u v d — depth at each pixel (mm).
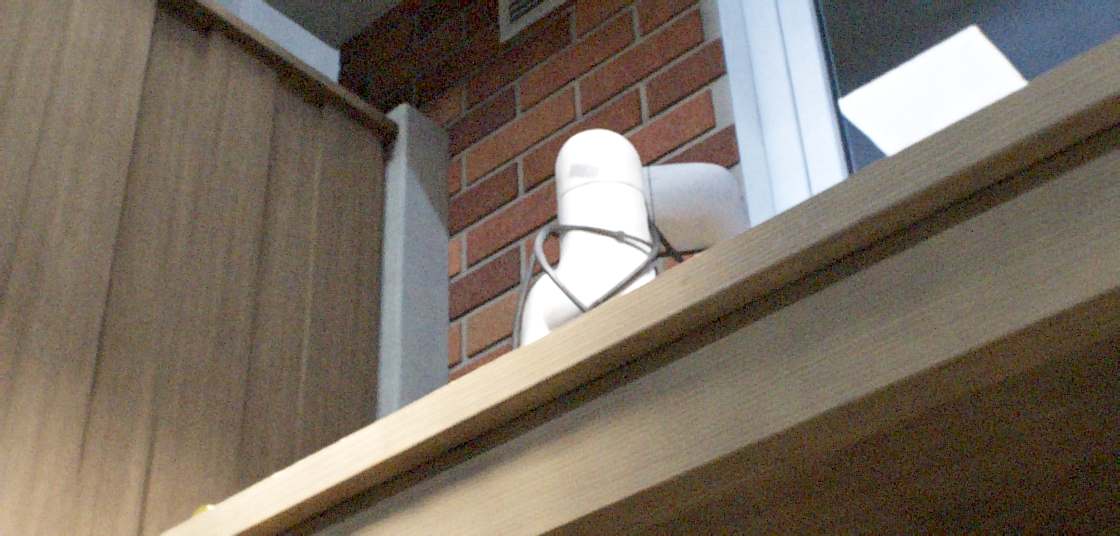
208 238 1788
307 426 1784
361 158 2098
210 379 1693
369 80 2500
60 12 1770
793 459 800
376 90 2463
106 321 1624
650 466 830
